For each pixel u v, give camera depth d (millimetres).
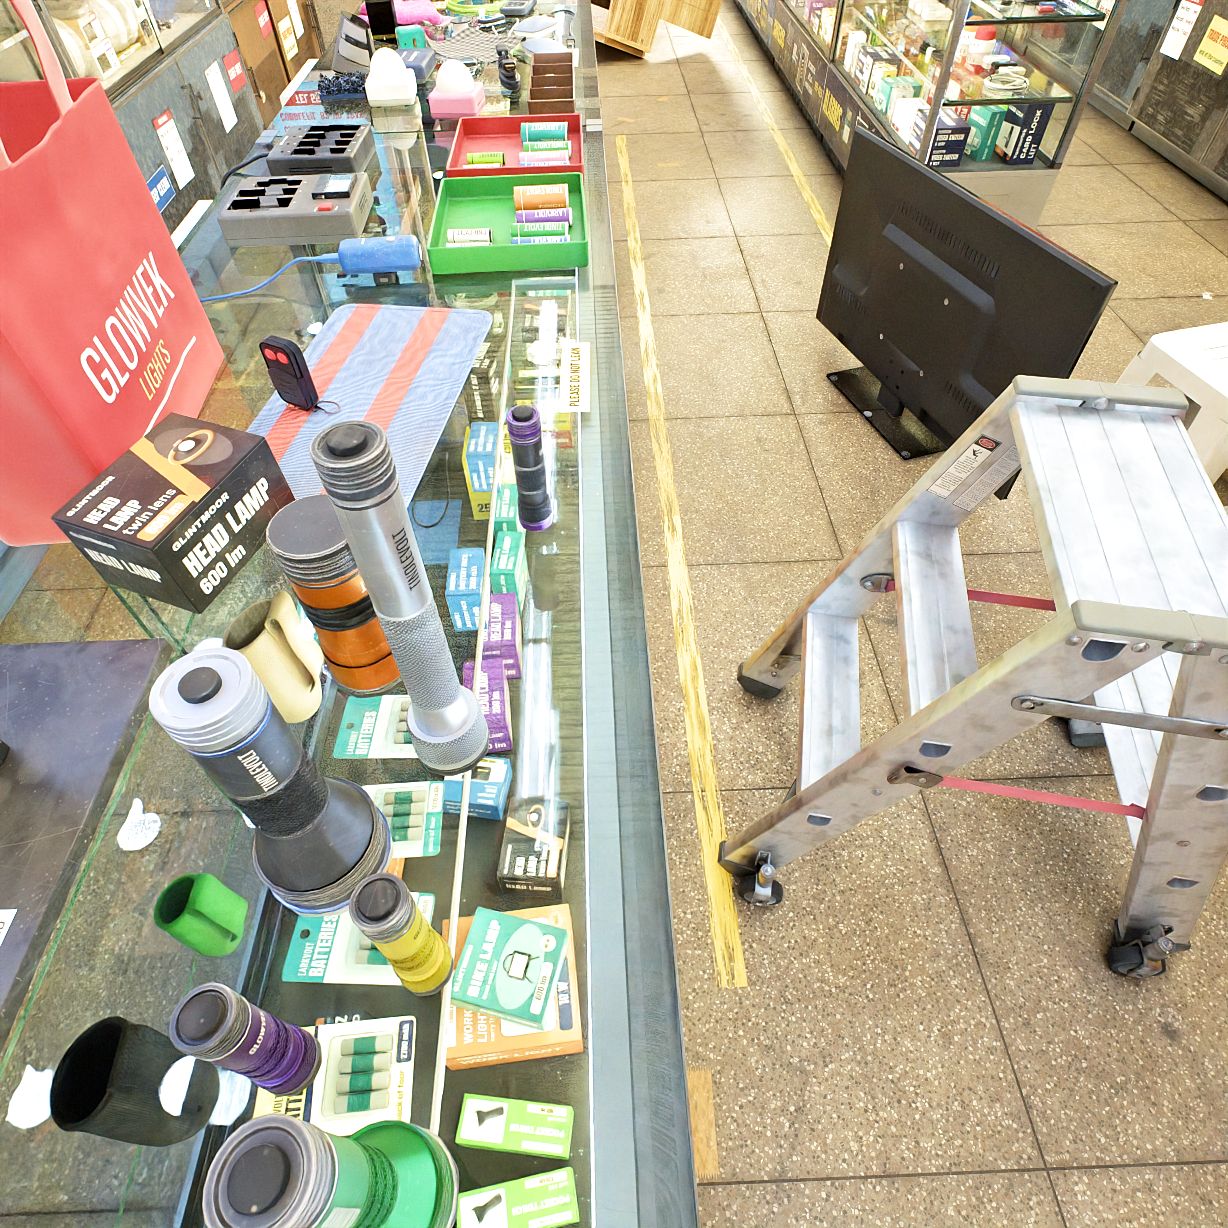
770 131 3726
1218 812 888
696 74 4359
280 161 937
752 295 2666
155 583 477
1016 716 825
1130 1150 1061
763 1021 1176
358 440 259
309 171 947
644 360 2405
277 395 647
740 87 4187
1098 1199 1027
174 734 257
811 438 2128
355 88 1187
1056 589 762
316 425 618
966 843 1355
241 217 819
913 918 1272
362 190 868
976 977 1211
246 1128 187
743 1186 1044
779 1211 1026
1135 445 894
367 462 257
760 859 1250
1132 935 1189
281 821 313
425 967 319
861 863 1335
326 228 832
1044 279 1578
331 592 378
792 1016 1180
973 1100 1103
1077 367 2332
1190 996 1187
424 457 588
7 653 454
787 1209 1027
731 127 3776
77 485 500
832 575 1279
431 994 340
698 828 1382
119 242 537
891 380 2120
